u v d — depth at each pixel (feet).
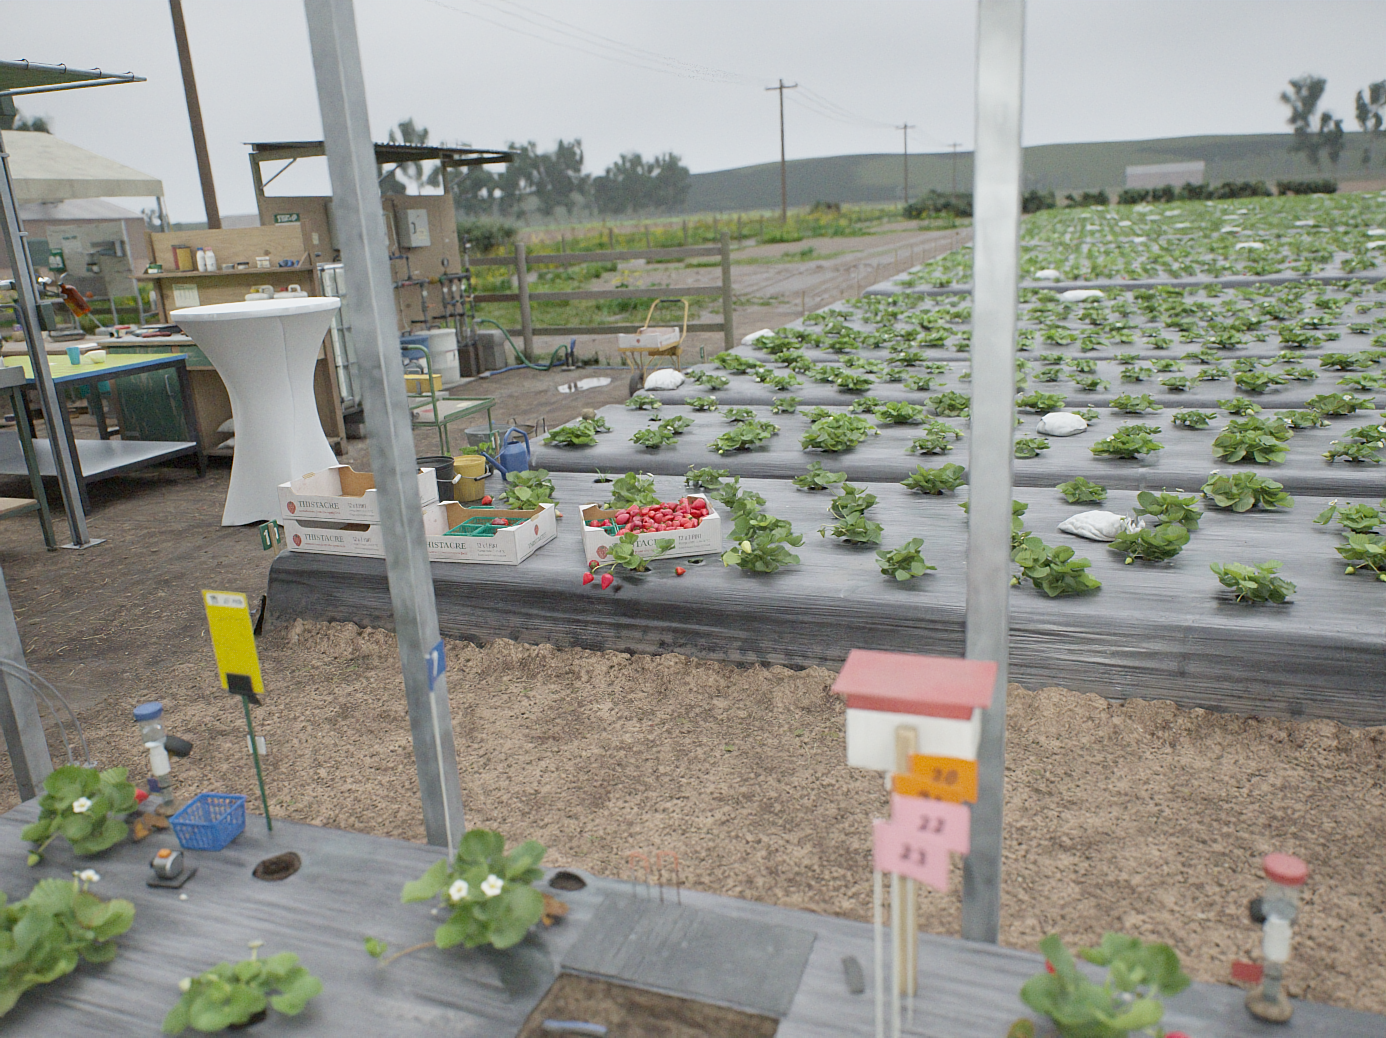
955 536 11.828
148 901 6.137
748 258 102.745
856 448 16.331
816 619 10.371
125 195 34.011
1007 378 4.999
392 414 6.311
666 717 10.083
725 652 10.693
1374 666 8.718
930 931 6.932
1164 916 6.937
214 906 6.064
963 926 5.931
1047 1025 4.827
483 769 9.348
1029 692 9.643
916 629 10.035
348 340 24.190
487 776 9.203
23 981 5.300
